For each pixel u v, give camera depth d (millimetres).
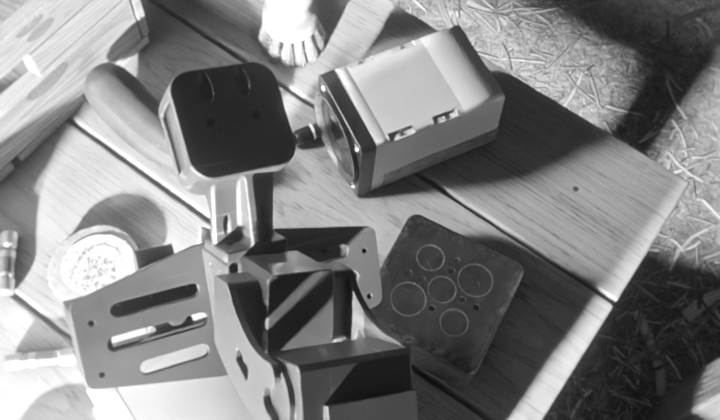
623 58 1667
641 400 1369
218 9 800
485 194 728
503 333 674
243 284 325
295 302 327
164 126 352
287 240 358
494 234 712
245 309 326
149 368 504
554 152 749
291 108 756
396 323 627
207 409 489
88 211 703
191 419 486
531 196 729
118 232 683
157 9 797
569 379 1378
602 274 700
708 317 1437
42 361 635
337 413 282
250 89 347
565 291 692
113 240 678
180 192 715
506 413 646
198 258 377
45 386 638
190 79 338
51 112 714
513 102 770
